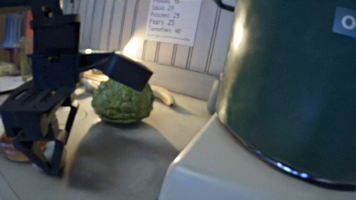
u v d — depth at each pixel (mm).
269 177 150
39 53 140
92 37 815
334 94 109
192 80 640
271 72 148
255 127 166
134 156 269
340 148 111
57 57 156
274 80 146
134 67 168
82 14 811
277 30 137
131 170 236
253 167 164
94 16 780
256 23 158
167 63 684
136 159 263
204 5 568
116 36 752
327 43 105
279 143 146
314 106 121
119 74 166
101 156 252
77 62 157
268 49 148
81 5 800
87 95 499
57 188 173
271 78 148
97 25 784
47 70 149
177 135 359
